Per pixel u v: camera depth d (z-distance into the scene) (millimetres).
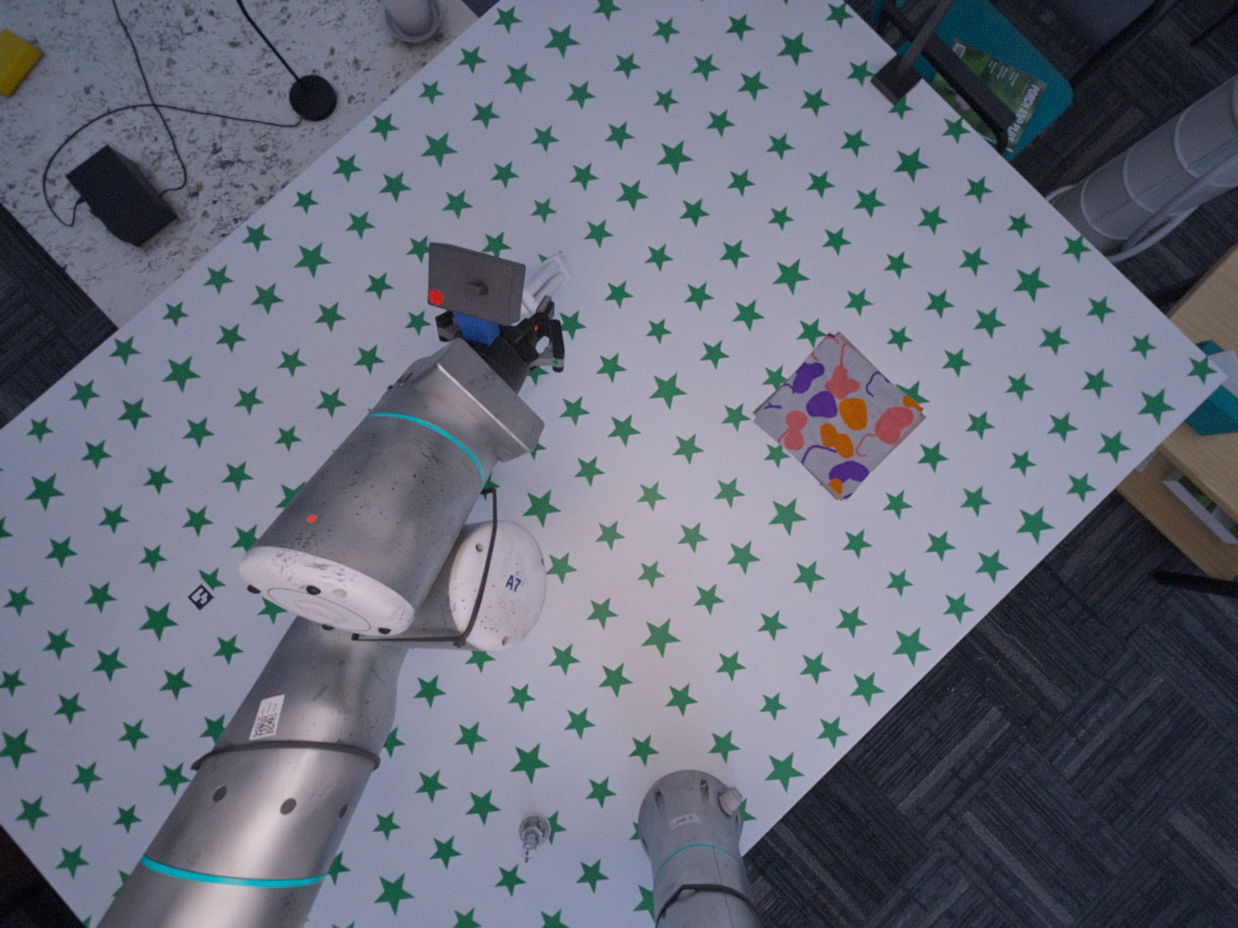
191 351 710
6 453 701
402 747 677
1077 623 1549
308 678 309
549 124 732
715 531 696
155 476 699
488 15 742
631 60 738
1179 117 1215
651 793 666
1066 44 1664
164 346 711
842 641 687
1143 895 1500
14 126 869
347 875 667
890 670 685
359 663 338
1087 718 1531
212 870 246
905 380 709
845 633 688
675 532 696
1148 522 1568
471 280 331
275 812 267
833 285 718
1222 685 1538
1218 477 1126
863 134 732
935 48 963
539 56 738
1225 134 1109
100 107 872
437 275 332
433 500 278
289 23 882
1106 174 1376
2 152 867
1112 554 1562
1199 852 1508
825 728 680
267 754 278
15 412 1584
